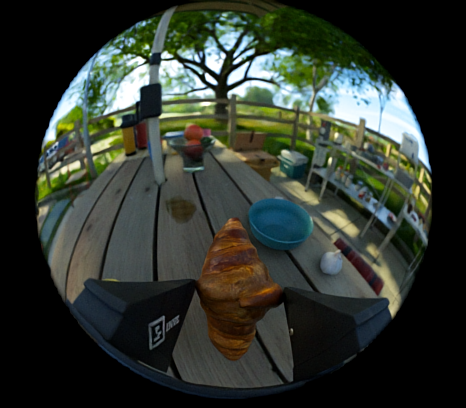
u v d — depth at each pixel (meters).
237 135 1.125
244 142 1.208
